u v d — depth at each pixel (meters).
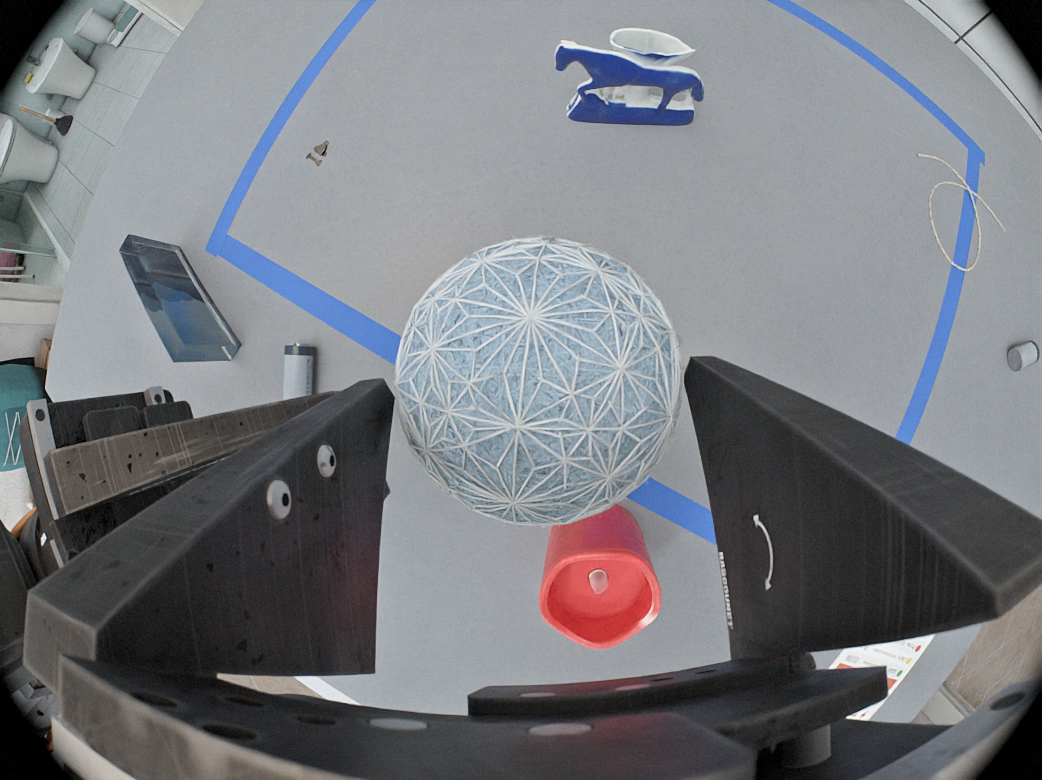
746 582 0.076
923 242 0.293
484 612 0.360
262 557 0.054
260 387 0.372
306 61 0.350
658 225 0.325
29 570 0.091
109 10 1.167
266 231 0.363
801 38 0.292
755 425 0.074
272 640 0.052
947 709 0.507
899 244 0.297
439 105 0.338
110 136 1.243
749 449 0.077
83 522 0.081
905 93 0.279
